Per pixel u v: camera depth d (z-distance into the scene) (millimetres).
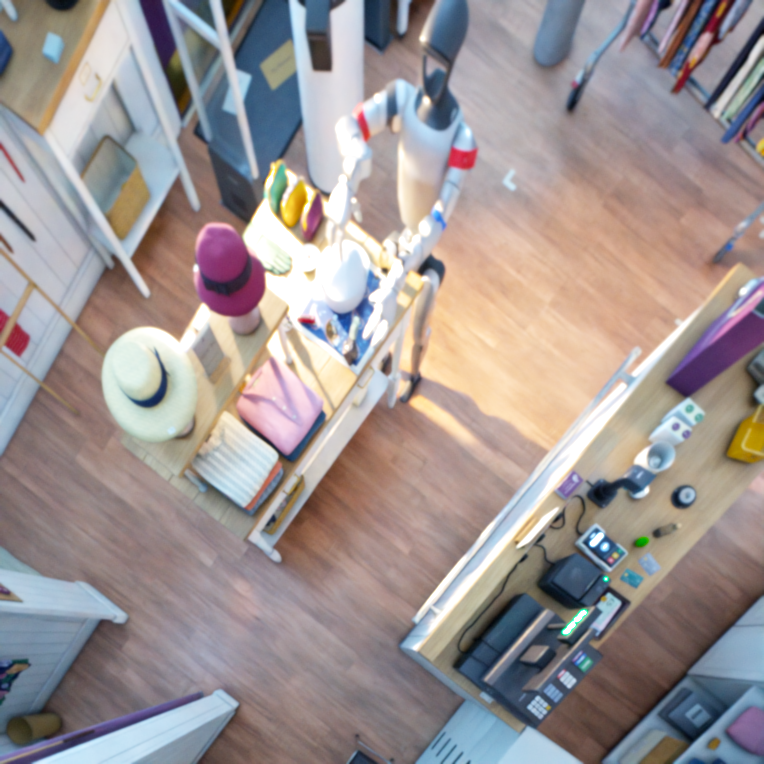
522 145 2038
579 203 2048
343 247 1305
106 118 1918
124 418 1221
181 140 2187
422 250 1291
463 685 1534
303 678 2529
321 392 1571
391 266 1488
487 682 1352
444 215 1251
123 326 2348
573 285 2099
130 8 1740
